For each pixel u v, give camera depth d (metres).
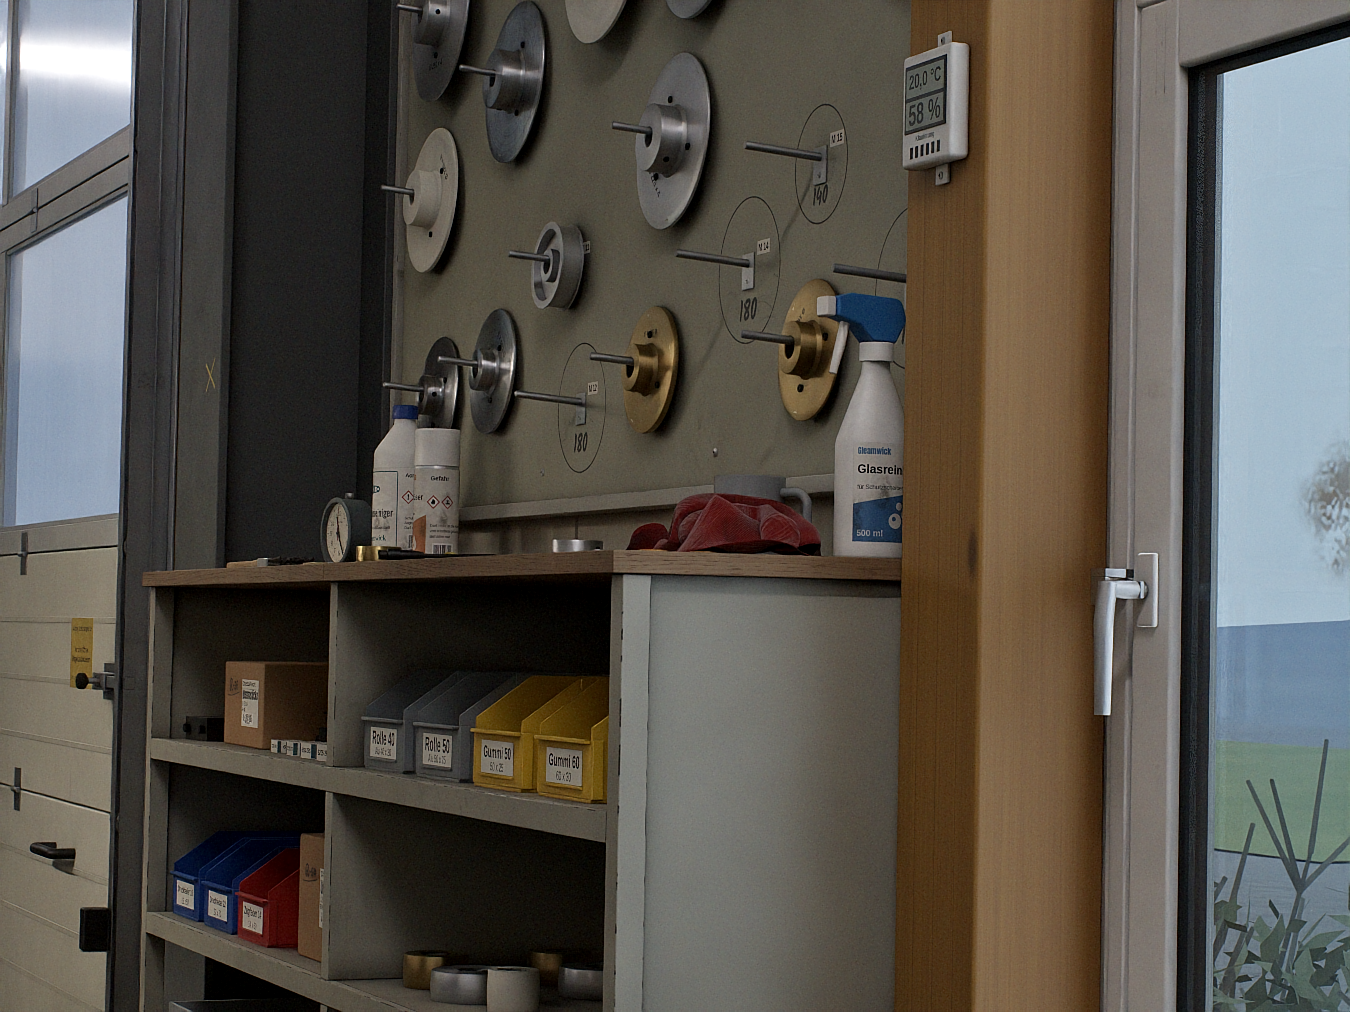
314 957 3.971
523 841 3.857
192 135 5.002
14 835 6.676
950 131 2.893
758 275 3.581
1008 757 2.860
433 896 3.808
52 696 6.364
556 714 3.208
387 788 3.556
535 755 3.256
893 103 3.278
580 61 4.135
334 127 5.004
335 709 3.766
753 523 3.185
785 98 3.530
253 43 4.955
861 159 3.344
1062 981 2.876
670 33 3.851
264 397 4.943
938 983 2.899
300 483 4.962
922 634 2.953
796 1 3.512
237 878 4.294
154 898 4.609
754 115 3.607
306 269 4.978
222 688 4.673
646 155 3.785
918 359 2.981
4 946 6.734
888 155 3.285
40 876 6.411
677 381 3.791
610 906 2.917
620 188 3.986
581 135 4.122
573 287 4.079
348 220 5.009
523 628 3.866
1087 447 2.905
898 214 3.258
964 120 2.898
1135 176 2.900
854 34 3.371
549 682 3.420
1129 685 2.880
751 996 2.970
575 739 3.090
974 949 2.841
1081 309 2.907
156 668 4.621
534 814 3.112
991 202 2.872
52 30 6.666
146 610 5.679
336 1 5.012
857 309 3.108
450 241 4.606
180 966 4.883
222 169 4.818
